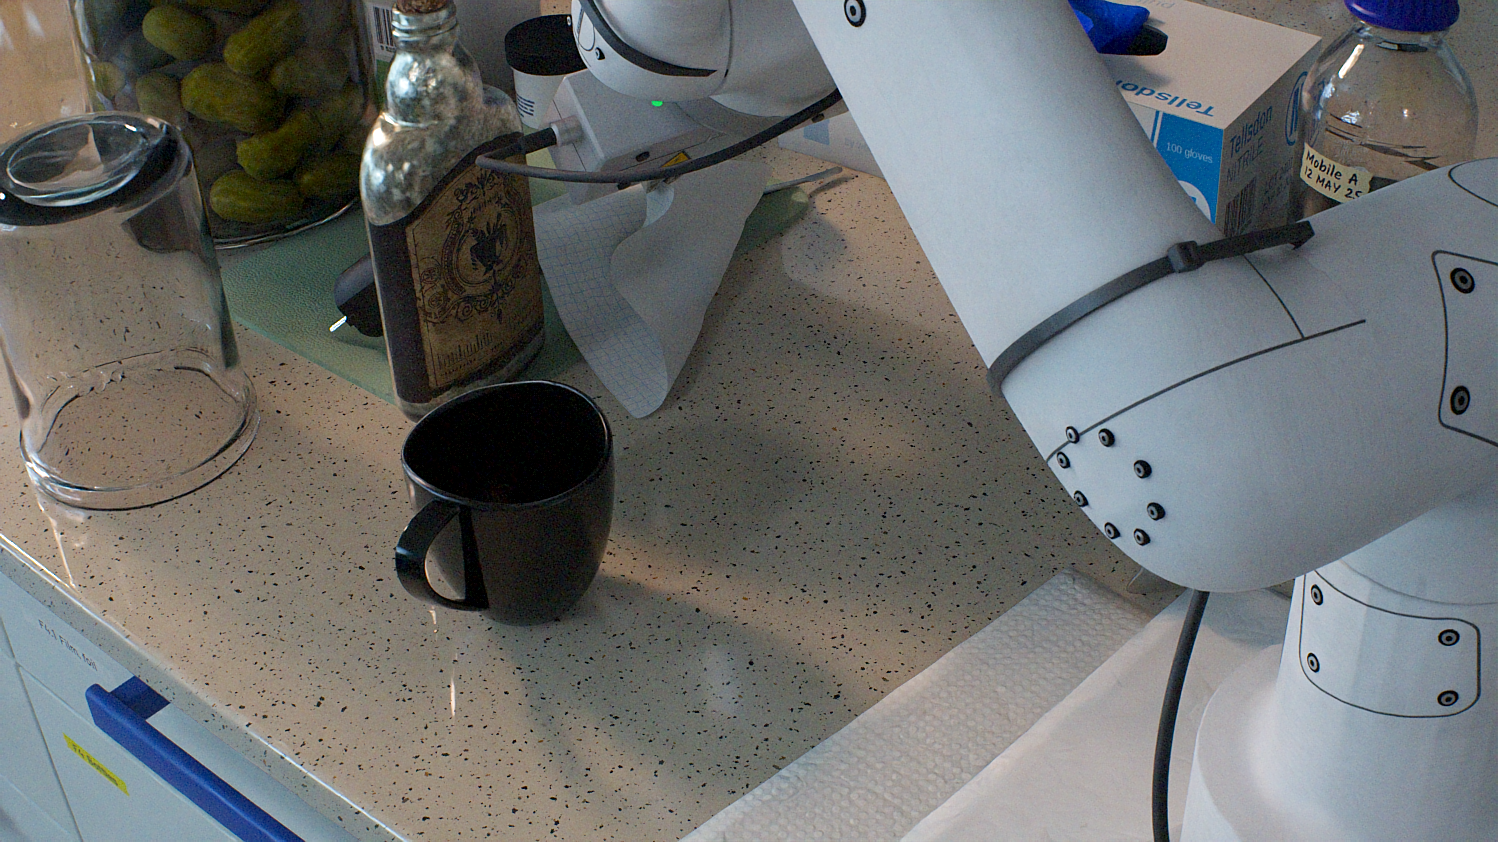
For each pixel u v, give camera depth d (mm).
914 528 836
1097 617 785
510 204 874
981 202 458
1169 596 795
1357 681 552
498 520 735
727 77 744
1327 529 448
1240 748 618
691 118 831
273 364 952
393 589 815
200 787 817
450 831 705
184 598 813
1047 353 456
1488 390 460
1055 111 444
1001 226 455
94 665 954
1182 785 708
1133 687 751
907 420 898
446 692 764
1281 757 597
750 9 727
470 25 1131
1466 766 559
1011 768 720
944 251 478
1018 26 448
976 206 460
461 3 1118
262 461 889
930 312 969
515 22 1167
